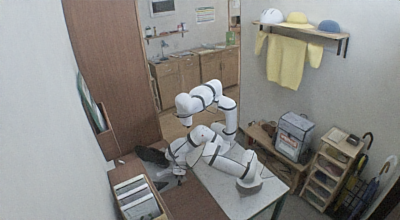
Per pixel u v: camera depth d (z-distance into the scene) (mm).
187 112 909
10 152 107
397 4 846
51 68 332
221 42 4270
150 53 3526
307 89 1801
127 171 660
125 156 1342
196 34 3864
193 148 1033
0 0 121
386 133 1213
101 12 919
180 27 3530
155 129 1423
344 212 1551
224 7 3928
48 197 144
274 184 1123
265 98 2356
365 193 1298
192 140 994
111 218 385
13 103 135
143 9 3111
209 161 903
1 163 90
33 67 218
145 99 1282
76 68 890
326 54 1505
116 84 1134
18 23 177
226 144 1360
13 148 113
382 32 1029
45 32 337
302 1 1502
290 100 2032
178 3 3388
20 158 120
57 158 215
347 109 1489
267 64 1888
